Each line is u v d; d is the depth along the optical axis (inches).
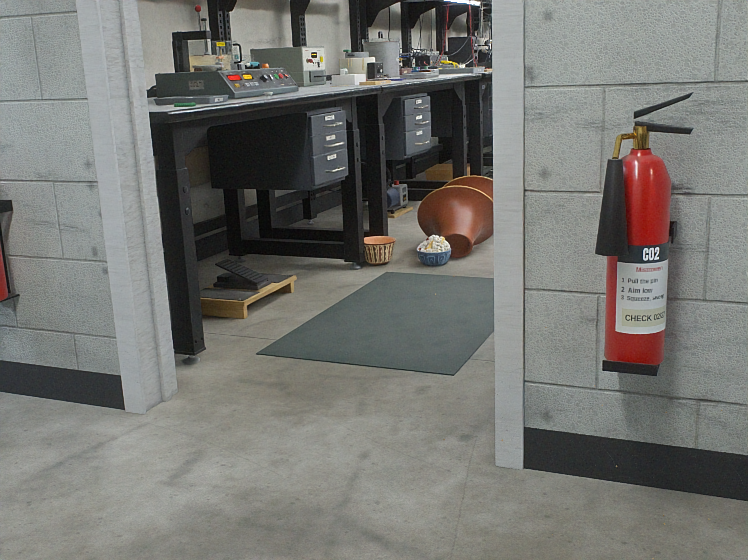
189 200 102.23
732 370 67.13
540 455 75.10
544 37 66.55
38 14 84.68
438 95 221.41
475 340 109.90
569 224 69.32
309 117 125.93
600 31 64.87
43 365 96.00
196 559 64.24
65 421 90.49
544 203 69.70
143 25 143.22
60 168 88.31
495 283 72.49
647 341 64.34
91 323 91.79
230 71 117.77
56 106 86.57
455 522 67.78
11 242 93.45
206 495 73.70
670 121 64.49
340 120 134.85
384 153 155.71
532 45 67.05
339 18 210.25
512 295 72.16
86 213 88.41
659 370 69.35
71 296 91.97
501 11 66.88
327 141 131.13
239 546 65.72
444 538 65.61
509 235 71.00
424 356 104.88
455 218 152.81
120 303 88.95
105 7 82.67
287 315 124.71
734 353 66.76
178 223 101.23
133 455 81.89
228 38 156.80
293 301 131.82
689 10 62.17
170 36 150.00
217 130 132.44
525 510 69.10
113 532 68.47
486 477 74.74
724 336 66.74
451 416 87.60
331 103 136.30
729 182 63.92
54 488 76.09
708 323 66.97
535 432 74.75
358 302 129.20
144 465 79.74
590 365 71.49
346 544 65.37
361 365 103.02
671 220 66.18
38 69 86.33
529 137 68.87
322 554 64.19
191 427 87.65
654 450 71.00
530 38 66.98
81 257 90.11
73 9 82.93
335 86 150.77
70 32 83.72
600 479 73.47
